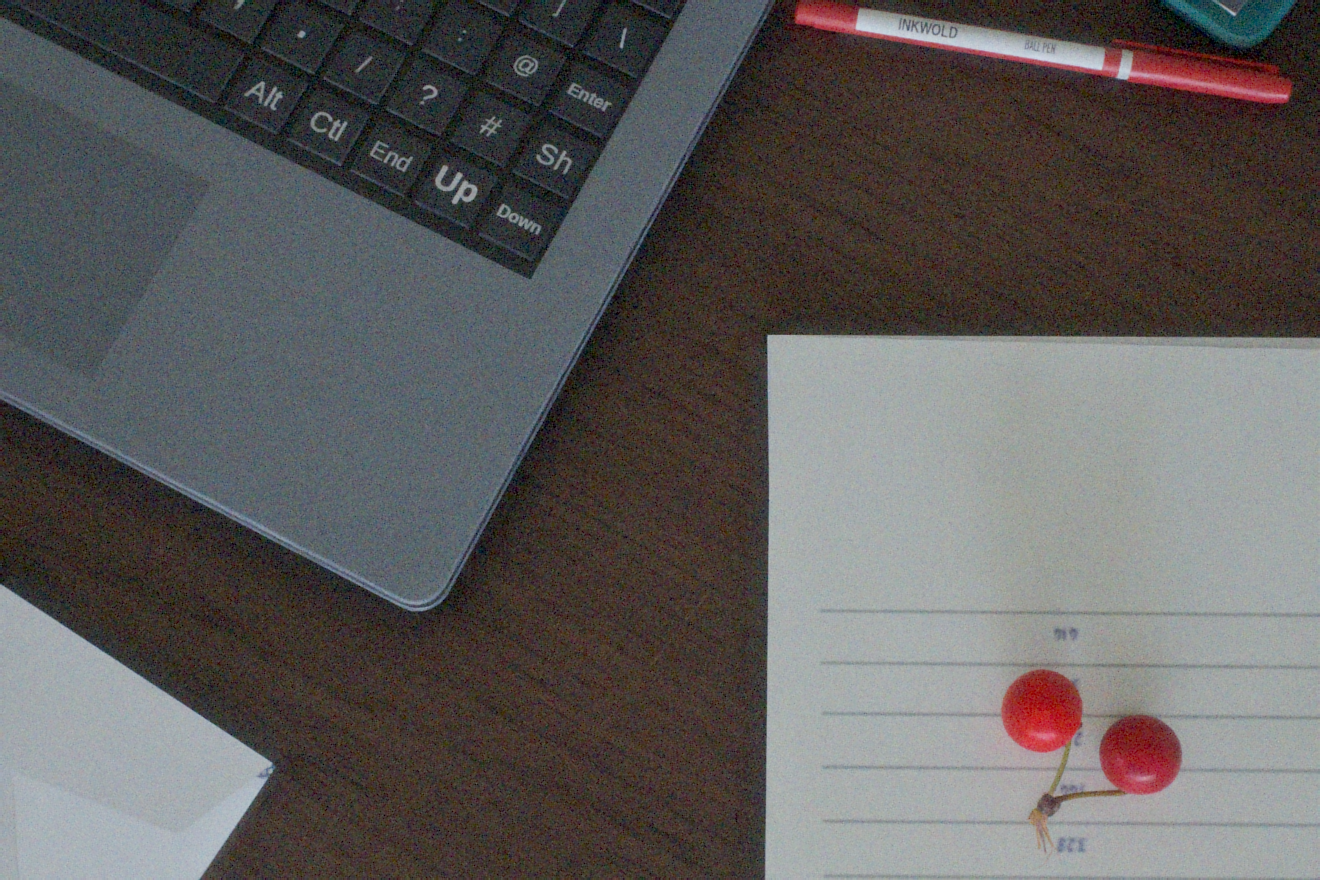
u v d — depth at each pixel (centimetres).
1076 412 63.1
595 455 63.1
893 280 64.6
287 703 61.1
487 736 60.9
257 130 64.3
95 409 62.0
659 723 61.1
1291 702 60.9
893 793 60.2
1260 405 63.2
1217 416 63.1
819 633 61.3
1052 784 59.7
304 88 64.6
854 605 61.6
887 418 63.0
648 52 64.9
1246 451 62.8
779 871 59.6
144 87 64.7
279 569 62.1
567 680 61.4
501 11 65.3
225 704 61.1
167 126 64.4
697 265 64.7
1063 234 65.0
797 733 60.6
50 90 64.6
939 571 61.8
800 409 63.1
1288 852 59.8
